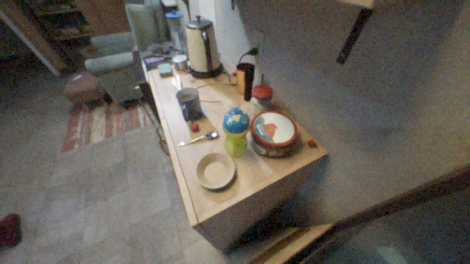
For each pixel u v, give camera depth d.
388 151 0.360
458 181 0.240
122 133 1.734
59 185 1.360
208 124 0.585
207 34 0.671
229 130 0.392
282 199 0.733
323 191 0.608
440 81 0.257
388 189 0.389
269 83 0.678
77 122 1.849
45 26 2.424
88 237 1.111
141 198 1.279
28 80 2.475
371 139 0.384
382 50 0.309
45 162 1.510
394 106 0.322
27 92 2.265
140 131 1.749
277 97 0.662
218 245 0.801
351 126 0.418
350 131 0.425
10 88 2.338
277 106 0.645
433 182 0.277
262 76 0.652
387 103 0.331
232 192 0.422
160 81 0.779
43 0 2.486
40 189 1.340
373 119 0.365
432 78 0.264
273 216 1.077
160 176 1.400
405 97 0.302
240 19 0.706
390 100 0.325
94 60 1.495
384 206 0.357
